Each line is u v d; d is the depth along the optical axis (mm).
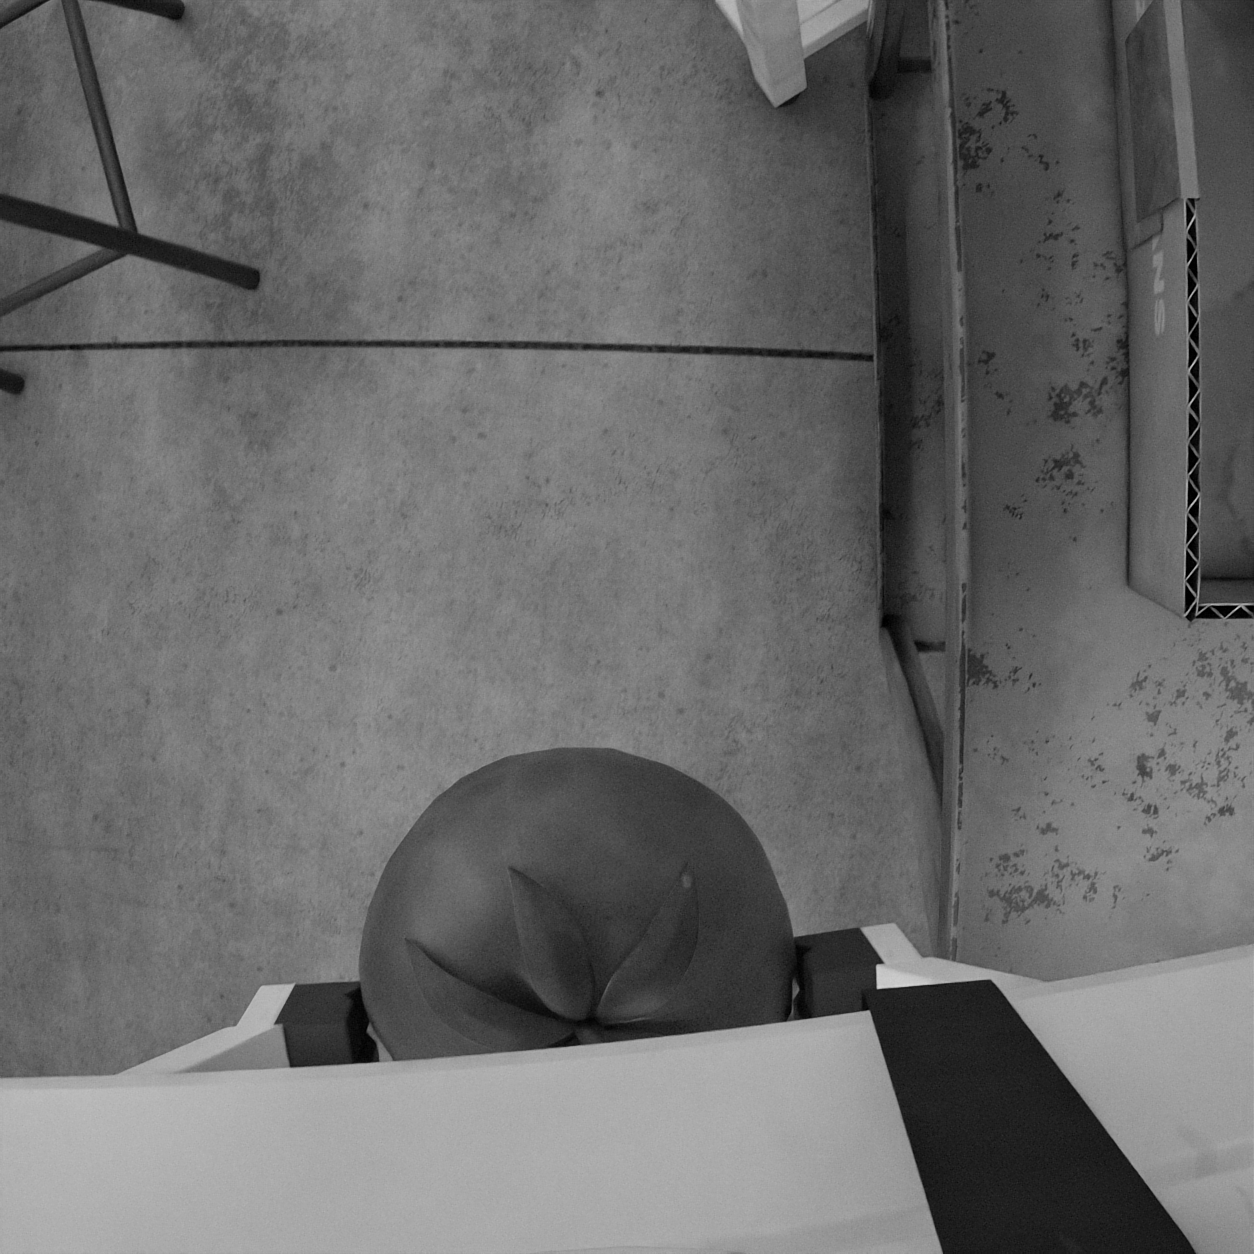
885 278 936
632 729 1202
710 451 1151
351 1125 103
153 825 1313
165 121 1195
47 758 1327
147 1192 92
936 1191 70
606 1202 88
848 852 1183
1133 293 300
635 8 1101
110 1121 104
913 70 906
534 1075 110
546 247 1149
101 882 1338
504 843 145
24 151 1228
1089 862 333
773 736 1180
